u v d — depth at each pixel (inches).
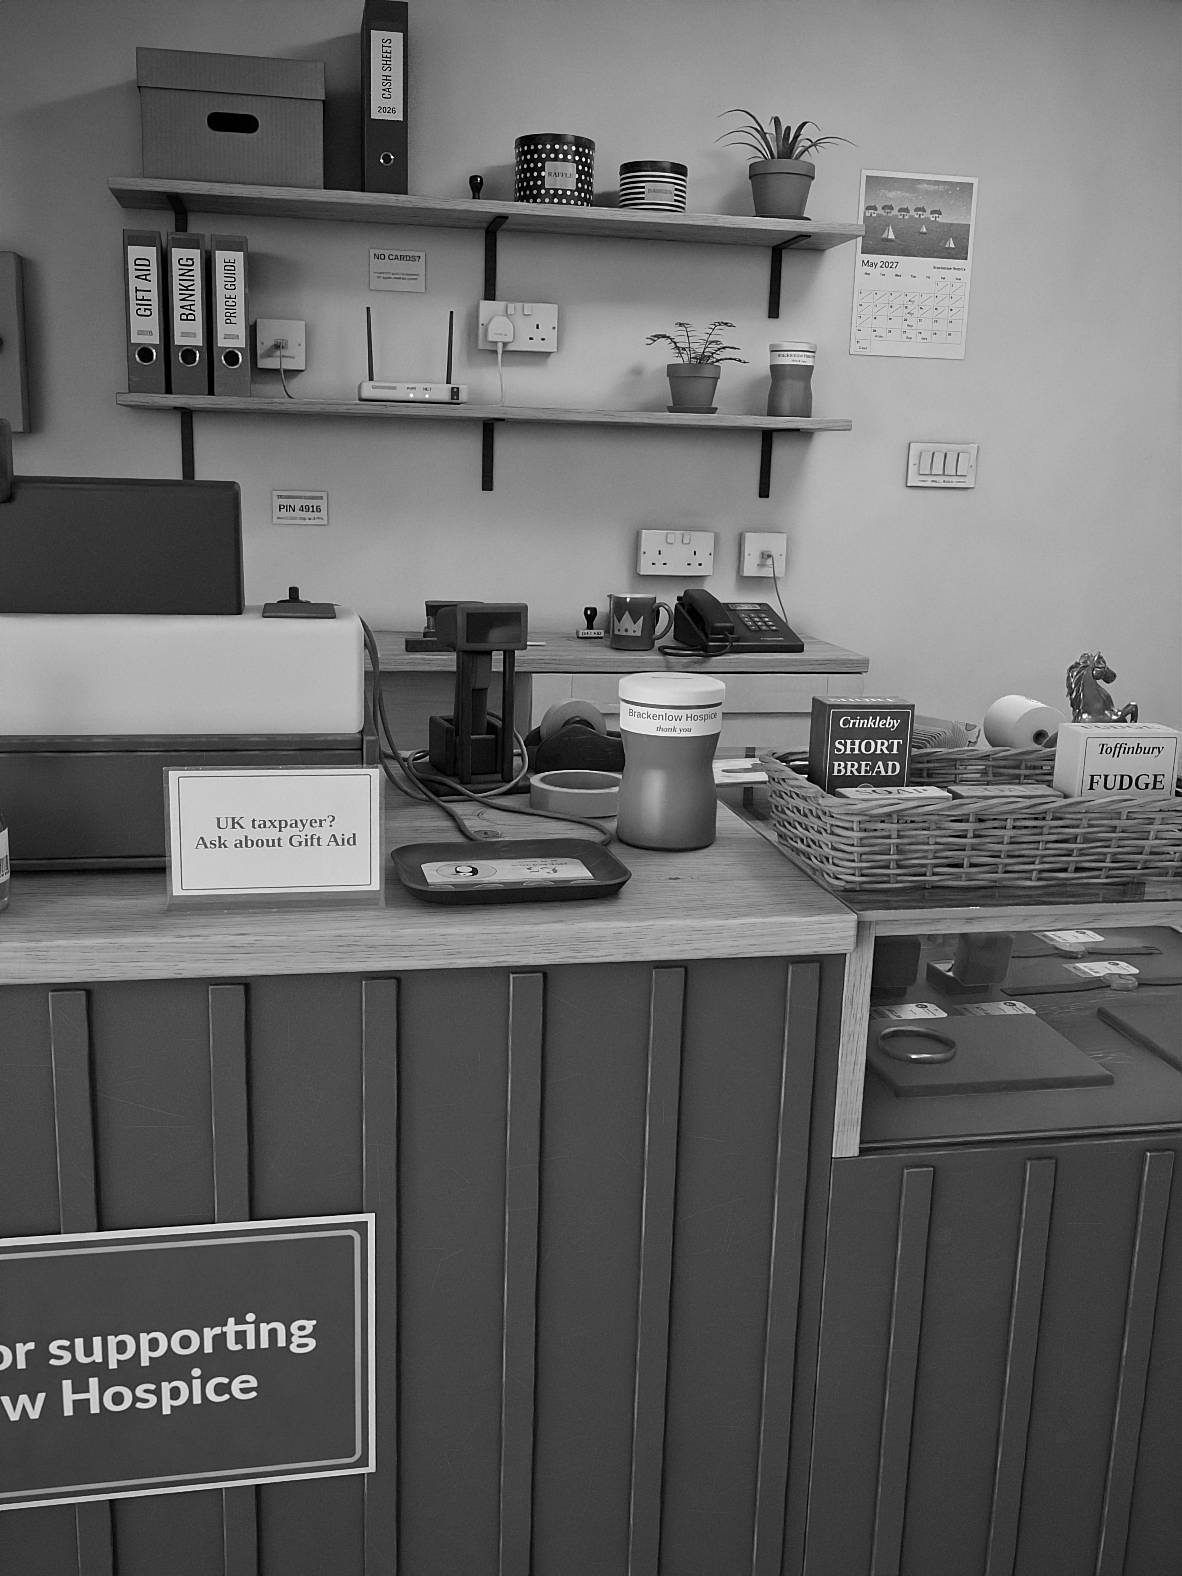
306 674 43.33
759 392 112.74
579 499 111.85
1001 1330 46.47
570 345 109.27
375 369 106.97
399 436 108.31
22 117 99.11
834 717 46.70
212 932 38.33
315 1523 43.24
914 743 53.83
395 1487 43.24
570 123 105.91
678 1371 44.51
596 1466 44.67
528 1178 41.91
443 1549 44.27
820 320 112.45
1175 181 115.48
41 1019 38.49
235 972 38.41
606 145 106.71
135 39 99.41
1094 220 114.90
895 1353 45.60
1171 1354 47.96
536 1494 44.48
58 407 103.43
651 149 107.37
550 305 107.02
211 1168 40.27
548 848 46.14
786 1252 44.07
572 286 108.38
